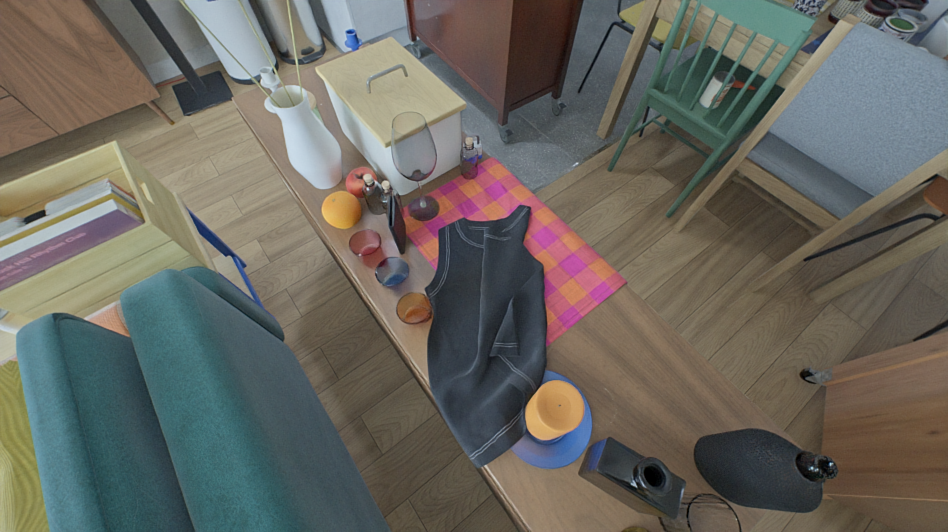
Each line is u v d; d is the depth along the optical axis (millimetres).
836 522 1206
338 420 1344
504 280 723
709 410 626
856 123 1050
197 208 1794
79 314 972
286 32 2158
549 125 2083
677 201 1698
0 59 1507
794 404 1379
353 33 1005
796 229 1755
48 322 670
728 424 616
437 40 2069
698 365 662
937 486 872
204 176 1891
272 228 1741
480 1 1609
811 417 1358
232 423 653
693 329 1516
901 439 1010
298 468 729
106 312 888
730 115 1457
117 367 704
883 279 1630
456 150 838
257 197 1828
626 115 2126
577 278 741
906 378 1073
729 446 501
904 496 927
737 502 531
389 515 1208
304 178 865
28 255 802
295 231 1734
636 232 1742
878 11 1088
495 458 583
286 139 734
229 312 915
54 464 558
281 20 2101
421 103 745
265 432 693
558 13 1628
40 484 604
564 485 573
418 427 1334
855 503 1076
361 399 1379
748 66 1330
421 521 1201
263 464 634
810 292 1576
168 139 2015
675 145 2014
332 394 1387
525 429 591
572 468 584
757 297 1586
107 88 1768
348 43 1007
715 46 1379
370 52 824
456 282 733
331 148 771
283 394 921
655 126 2084
